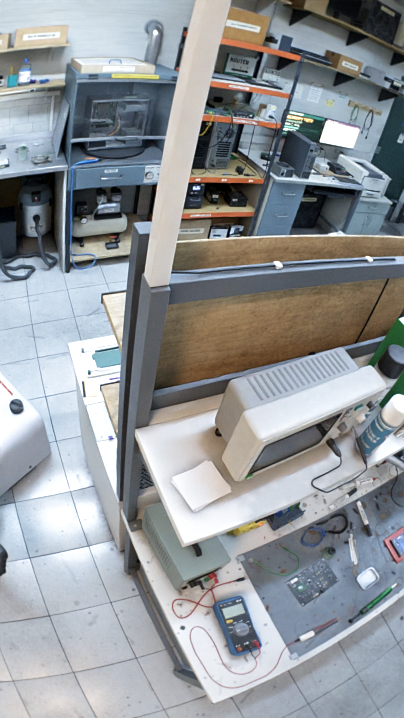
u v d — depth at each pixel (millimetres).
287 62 2758
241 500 638
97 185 2506
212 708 1178
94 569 1584
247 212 3286
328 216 4122
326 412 606
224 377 756
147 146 2800
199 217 3132
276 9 2394
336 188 3518
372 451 726
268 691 1269
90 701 1100
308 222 4181
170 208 415
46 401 2160
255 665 810
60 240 2856
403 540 1126
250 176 3063
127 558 1363
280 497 653
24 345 2391
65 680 1149
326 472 690
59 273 2927
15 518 1651
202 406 756
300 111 3354
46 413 2105
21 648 1201
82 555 1619
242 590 975
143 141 2657
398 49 2722
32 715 960
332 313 827
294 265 595
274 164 3079
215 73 2488
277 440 577
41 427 1727
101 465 1364
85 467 1944
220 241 562
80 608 1430
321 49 2850
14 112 2346
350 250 697
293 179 3130
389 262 684
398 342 768
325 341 901
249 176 3058
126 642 1362
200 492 628
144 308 520
